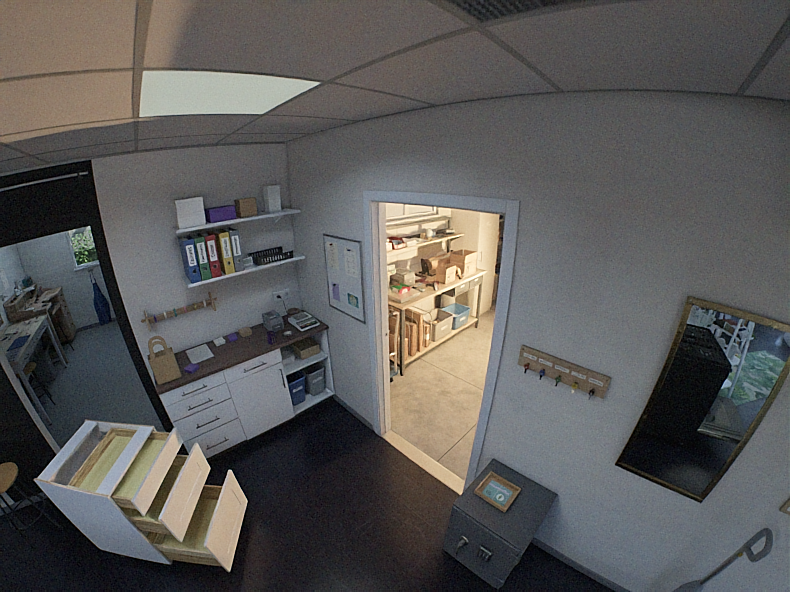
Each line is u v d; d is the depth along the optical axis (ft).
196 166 6.595
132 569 4.079
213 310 7.880
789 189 1.644
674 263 2.720
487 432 5.489
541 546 5.042
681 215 2.545
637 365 3.268
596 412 3.810
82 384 9.580
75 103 2.016
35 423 4.730
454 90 3.490
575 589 4.090
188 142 5.887
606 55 1.856
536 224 3.874
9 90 1.251
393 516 6.132
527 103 3.437
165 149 5.942
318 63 2.469
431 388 10.600
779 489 1.919
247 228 8.026
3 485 3.344
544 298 4.066
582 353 3.817
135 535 3.737
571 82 2.677
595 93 2.812
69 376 9.924
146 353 6.732
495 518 4.282
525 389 4.651
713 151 2.117
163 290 6.774
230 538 4.792
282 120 5.044
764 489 2.068
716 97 1.918
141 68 1.795
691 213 2.460
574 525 4.401
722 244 2.284
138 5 1.030
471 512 4.436
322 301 8.816
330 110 4.577
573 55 1.998
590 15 1.345
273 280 9.019
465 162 4.384
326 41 2.002
